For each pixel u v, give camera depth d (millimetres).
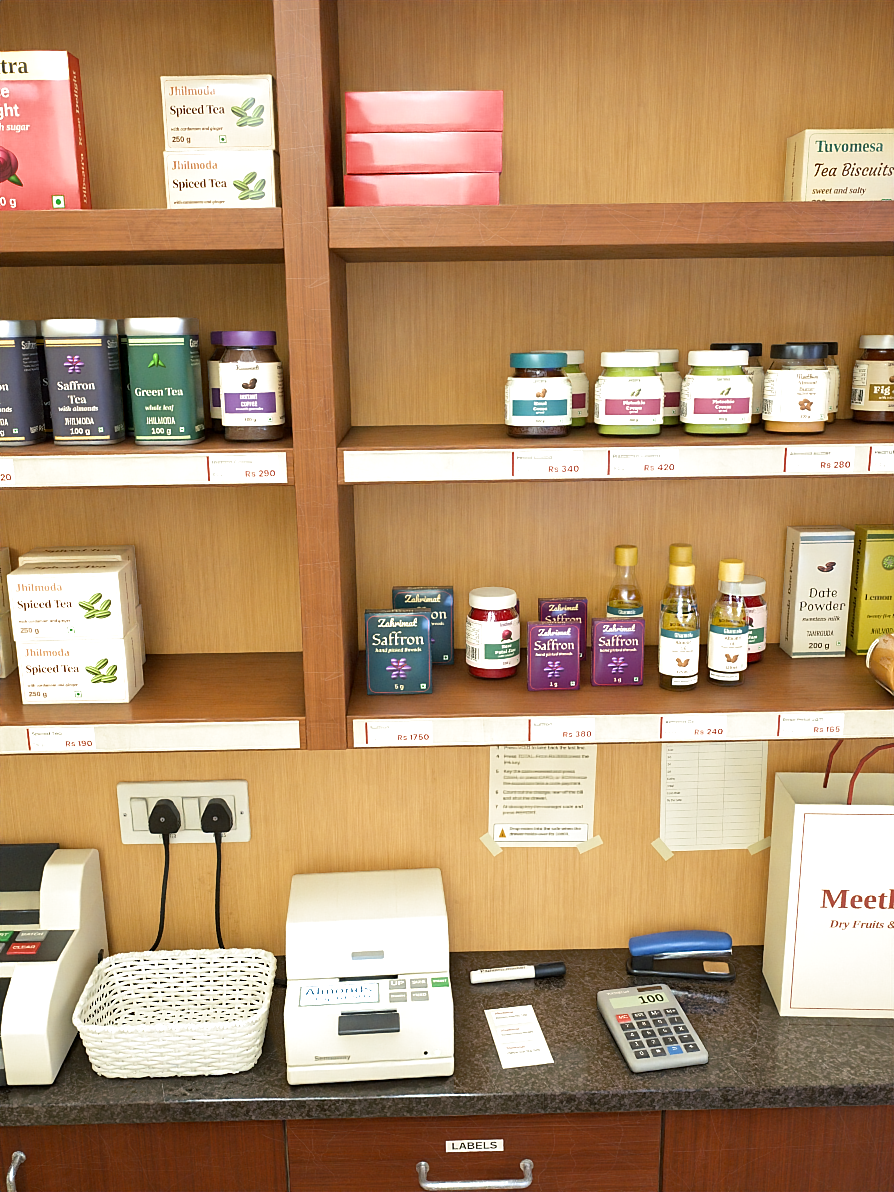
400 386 1381
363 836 1532
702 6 1281
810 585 1383
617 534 1433
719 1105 1296
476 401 1388
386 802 1520
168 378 1168
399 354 1372
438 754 1504
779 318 1370
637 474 1155
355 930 1339
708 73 1299
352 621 1352
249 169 1229
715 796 1525
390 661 1275
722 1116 1323
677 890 1562
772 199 1335
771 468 1156
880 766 1521
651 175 1325
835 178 1252
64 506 1411
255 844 1532
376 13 1276
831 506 1429
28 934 1391
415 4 1274
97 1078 1322
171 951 1439
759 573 1450
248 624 1454
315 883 1436
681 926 1576
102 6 1269
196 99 1214
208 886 1546
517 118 1307
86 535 1420
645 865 1551
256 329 1361
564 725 1223
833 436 1189
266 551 1430
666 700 1254
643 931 1577
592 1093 1288
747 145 1319
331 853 1538
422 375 1378
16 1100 1286
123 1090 1300
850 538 1370
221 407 1202
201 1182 1332
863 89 1306
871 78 1303
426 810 1524
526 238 1096
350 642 1310
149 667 1402
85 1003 1343
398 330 1364
